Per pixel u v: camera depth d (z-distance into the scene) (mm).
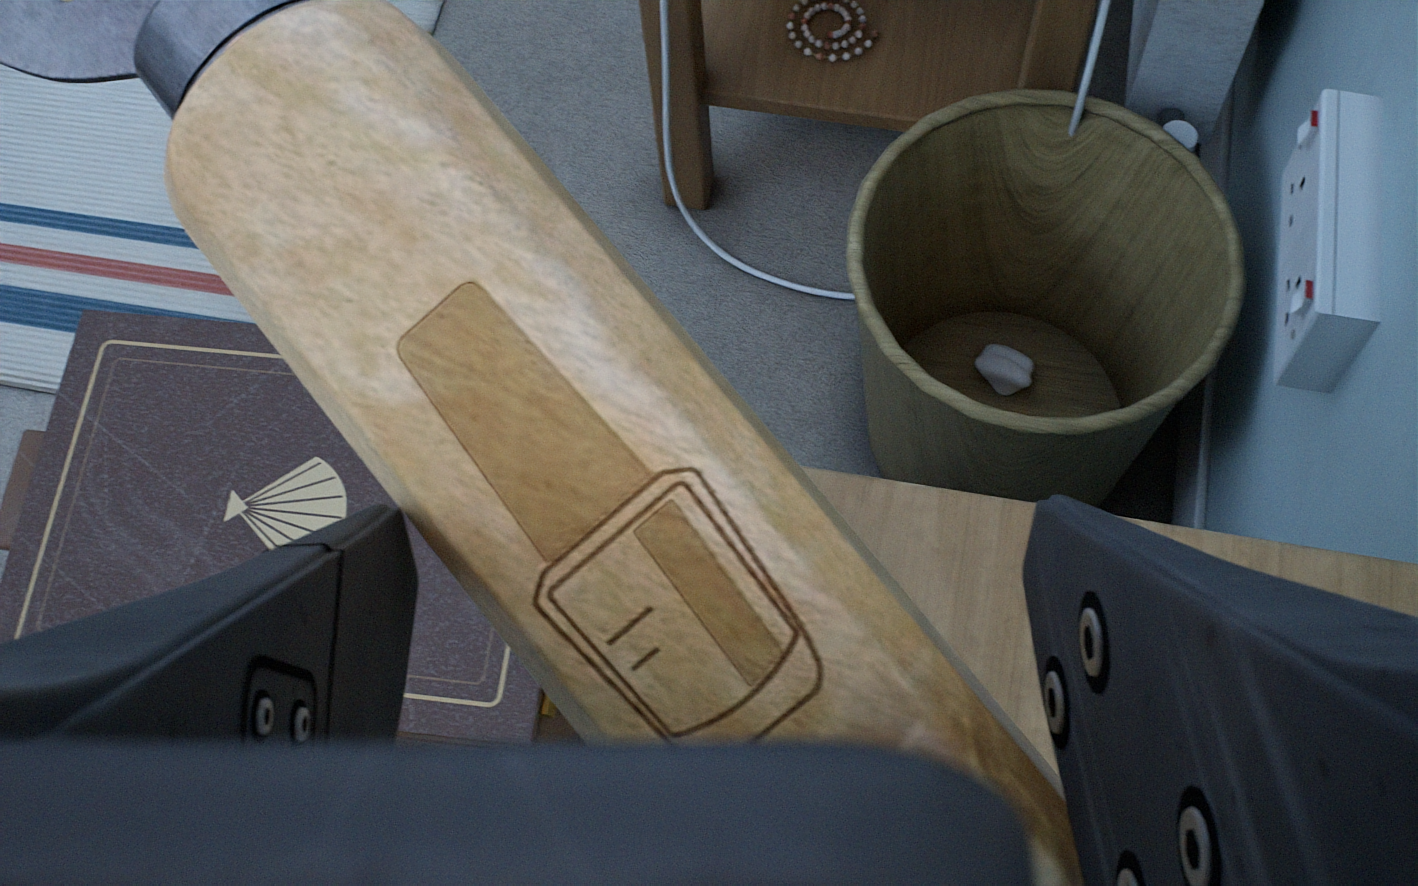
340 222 146
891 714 137
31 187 1483
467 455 144
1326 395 908
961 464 1146
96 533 426
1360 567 489
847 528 152
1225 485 1153
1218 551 493
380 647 138
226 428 437
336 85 146
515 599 143
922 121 1131
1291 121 1111
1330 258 837
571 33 1531
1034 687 479
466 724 400
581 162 1470
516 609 143
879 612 140
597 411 142
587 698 141
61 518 428
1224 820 99
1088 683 129
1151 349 1251
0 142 1506
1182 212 1141
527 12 1544
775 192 1448
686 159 1370
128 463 434
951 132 1149
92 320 453
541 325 143
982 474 1148
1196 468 1228
